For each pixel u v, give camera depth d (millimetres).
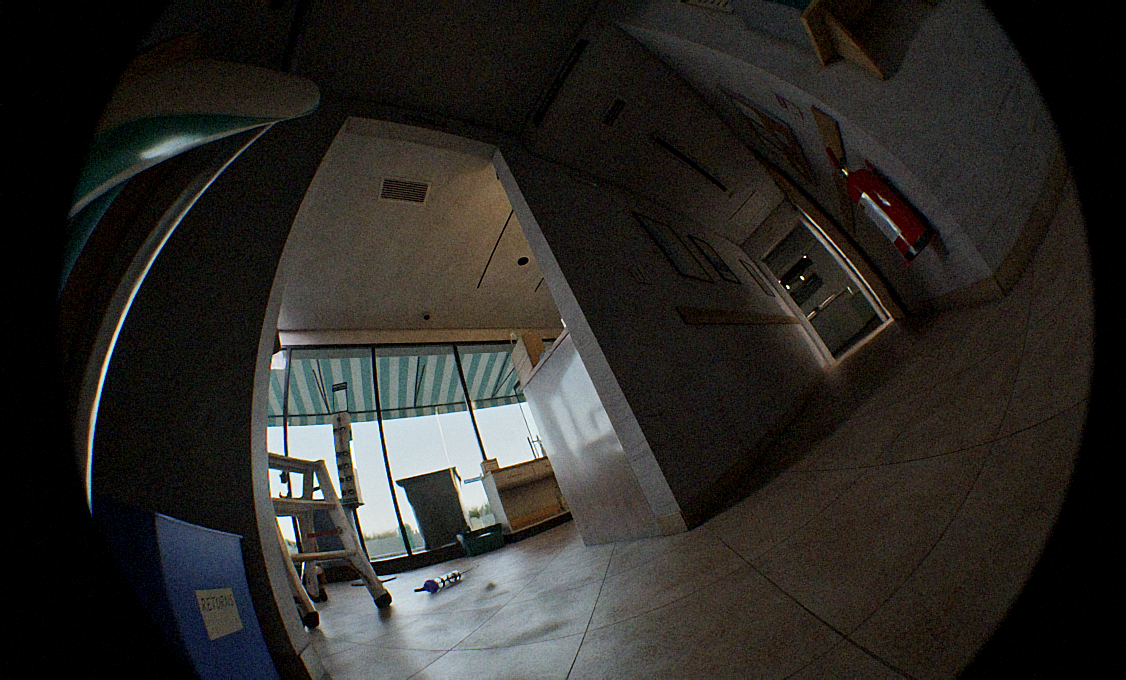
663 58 1688
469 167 2390
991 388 173
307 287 2468
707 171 2945
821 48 530
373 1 929
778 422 1540
